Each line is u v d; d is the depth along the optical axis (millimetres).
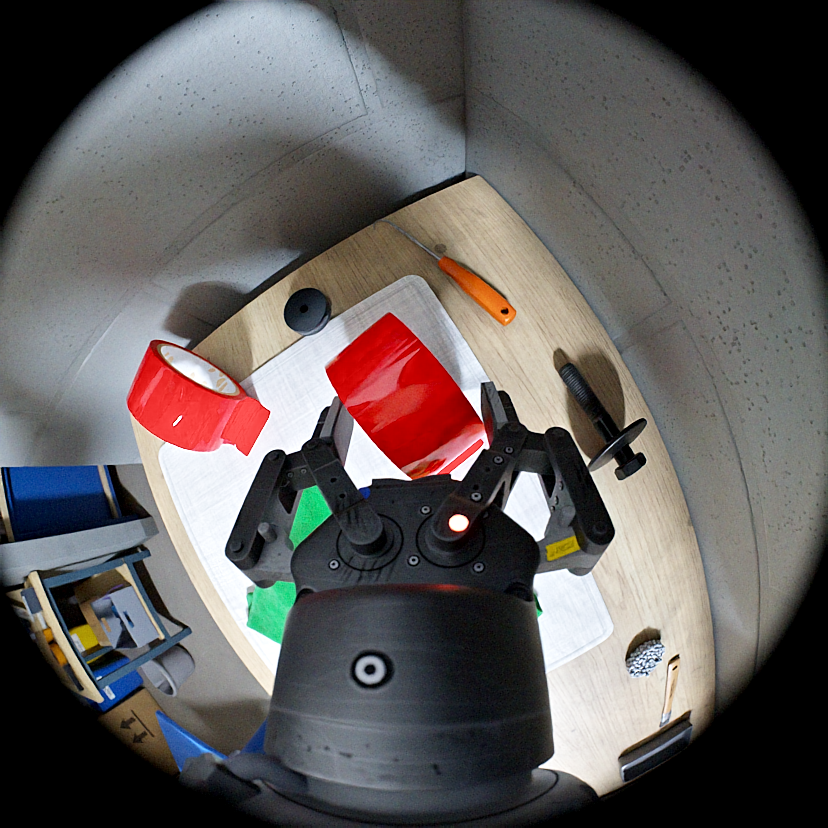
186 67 77
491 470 110
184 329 300
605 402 237
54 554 615
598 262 204
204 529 271
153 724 986
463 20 111
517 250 260
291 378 272
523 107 153
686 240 114
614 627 211
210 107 114
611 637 210
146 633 931
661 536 216
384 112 189
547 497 125
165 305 251
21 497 621
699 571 202
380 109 184
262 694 1118
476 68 151
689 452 195
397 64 144
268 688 247
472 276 246
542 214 233
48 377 189
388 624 53
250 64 100
